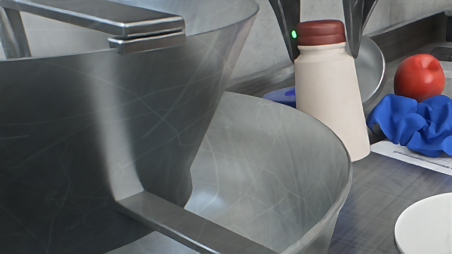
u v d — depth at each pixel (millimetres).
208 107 240
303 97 427
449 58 958
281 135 362
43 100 169
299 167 351
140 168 221
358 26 438
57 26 316
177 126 223
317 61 414
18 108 167
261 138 373
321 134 329
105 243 235
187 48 194
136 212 218
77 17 179
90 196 213
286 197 364
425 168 583
